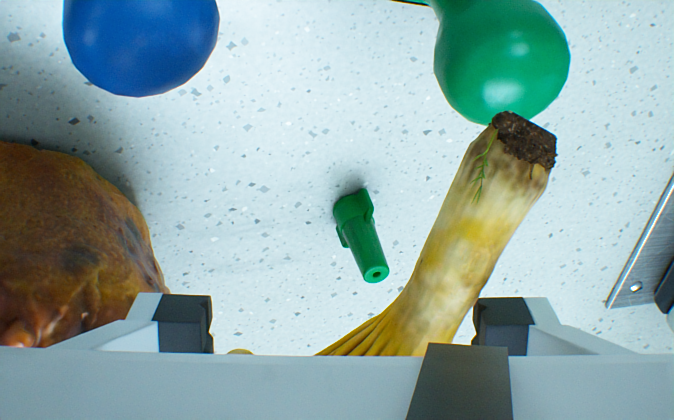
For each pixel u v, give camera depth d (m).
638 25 0.341
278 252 0.372
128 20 0.198
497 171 0.185
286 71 0.315
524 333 0.186
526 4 0.240
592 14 0.332
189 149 0.326
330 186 0.356
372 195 0.365
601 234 0.420
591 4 0.329
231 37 0.300
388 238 0.384
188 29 0.204
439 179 0.368
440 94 0.339
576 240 0.418
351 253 0.384
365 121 0.339
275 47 0.307
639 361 0.149
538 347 0.184
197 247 0.359
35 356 0.147
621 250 0.433
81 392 0.137
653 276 0.449
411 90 0.334
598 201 0.404
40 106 0.297
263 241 0.366
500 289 0.427
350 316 0.411
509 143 0.184
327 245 0.377
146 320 0.185
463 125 0.352
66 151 0.312
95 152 0.316
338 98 0.328
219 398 0.137
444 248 0.188
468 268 0.187
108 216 0.295
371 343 0.196
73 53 0.205
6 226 0.268
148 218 0.342
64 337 0.260
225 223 0.354
